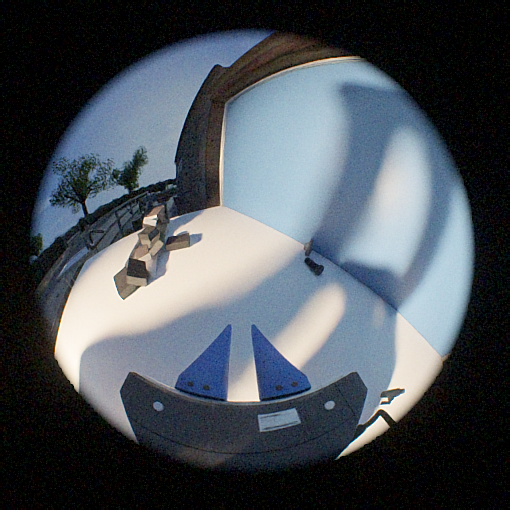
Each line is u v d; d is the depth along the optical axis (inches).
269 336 7.70
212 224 23.53
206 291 10.85
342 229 12.79
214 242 18.02
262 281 12.41
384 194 6.20
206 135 39.23
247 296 10.81
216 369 2.04
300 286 11.93
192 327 7.66
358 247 11.49
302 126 9.54
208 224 23.51
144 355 4.05
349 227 11.86
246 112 13.77
